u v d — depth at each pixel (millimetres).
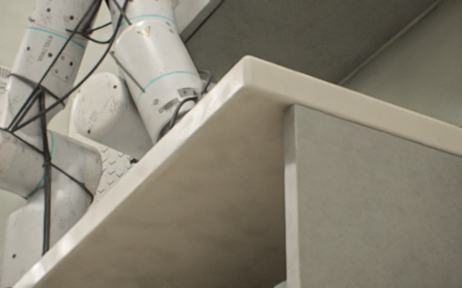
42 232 1630
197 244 1058
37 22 1708
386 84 1749
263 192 961
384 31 1736
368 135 858
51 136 1718
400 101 1699
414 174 865
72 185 1699
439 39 1648
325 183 809
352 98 868
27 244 1619
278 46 1773
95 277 1131
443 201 868
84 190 1722
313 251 772
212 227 1024
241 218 1007
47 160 1677
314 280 760
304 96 840
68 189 1692
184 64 1447
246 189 956
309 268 763
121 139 1496
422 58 1676
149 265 1103
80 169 1724
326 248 780
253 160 910
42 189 1699
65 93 1719
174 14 1701
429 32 1678
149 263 1099
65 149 1719
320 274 765
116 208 996
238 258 1087
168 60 1441
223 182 945
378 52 1787
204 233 1036
